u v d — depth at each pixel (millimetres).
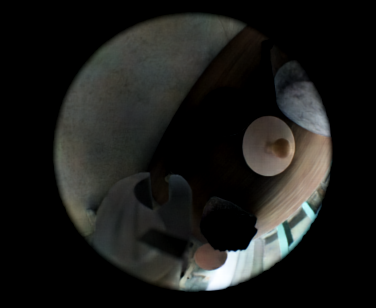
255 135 115
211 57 142
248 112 111
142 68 86
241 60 119
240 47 110
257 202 137
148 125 170
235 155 153
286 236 130
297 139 97
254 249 540
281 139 66
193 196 198
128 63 67
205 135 174
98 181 136
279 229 190
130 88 96
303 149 91
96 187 136
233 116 122
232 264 441
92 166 110
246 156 124
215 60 143
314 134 74
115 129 118
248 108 111
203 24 63
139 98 118
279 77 51
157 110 162
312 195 400
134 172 227
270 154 105
